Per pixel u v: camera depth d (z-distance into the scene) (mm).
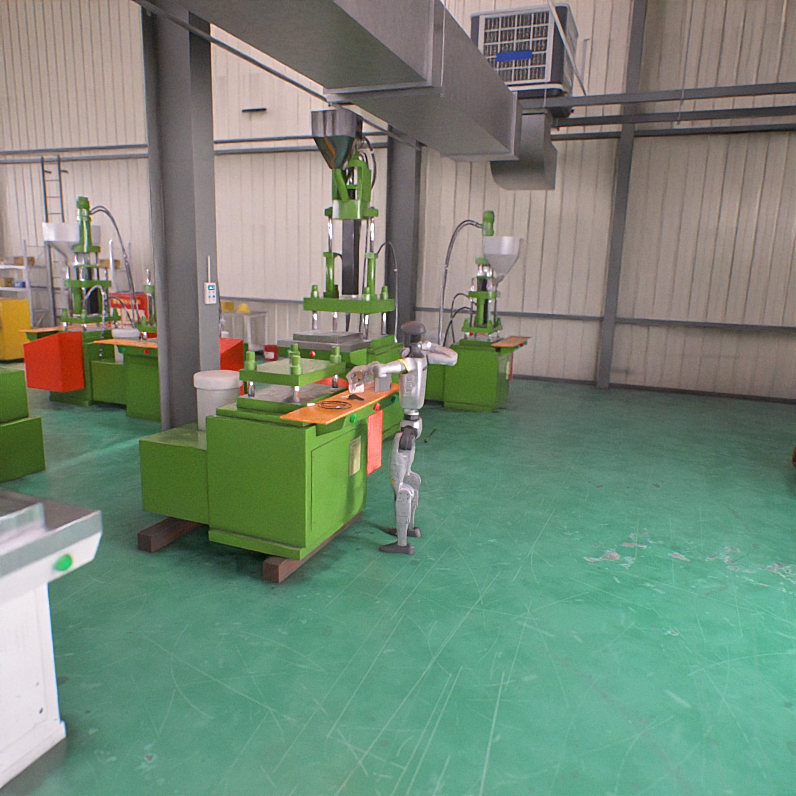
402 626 2885
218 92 10606
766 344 8279
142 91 11143
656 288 8649
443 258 9682
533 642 2792
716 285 8372
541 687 2492
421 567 3457
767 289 8156
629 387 8991
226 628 2828
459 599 3135
